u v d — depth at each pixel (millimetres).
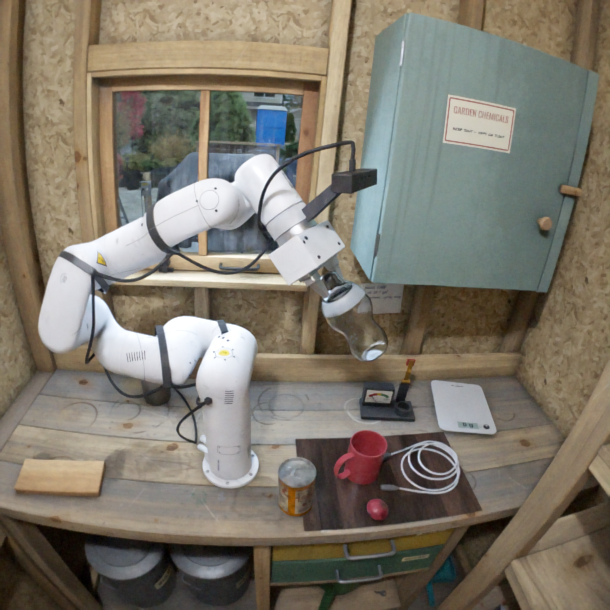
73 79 689
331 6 734
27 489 597
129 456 760
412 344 1108
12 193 742
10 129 681
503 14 772
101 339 641
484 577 656
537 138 649
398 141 632
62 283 522
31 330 906
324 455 841
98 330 639
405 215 694
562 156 669
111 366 622
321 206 563
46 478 634
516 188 691
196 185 527
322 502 720
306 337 1055
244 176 570
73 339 552
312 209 571
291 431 906
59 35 681
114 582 911
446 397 1045
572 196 711
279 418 944
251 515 675
